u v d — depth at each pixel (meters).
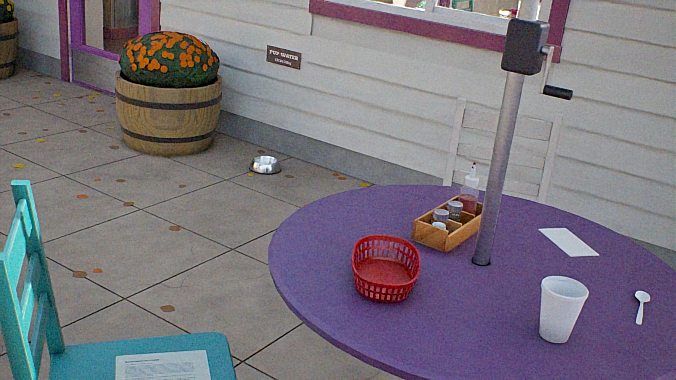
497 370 1.337
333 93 4.264
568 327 1.425
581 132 3.507
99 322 2.666
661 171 3.338
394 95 4.040
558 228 1.983
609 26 3.308
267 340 2.666
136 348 1.770
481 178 2.699
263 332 2.712
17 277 1.376
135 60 4.161
